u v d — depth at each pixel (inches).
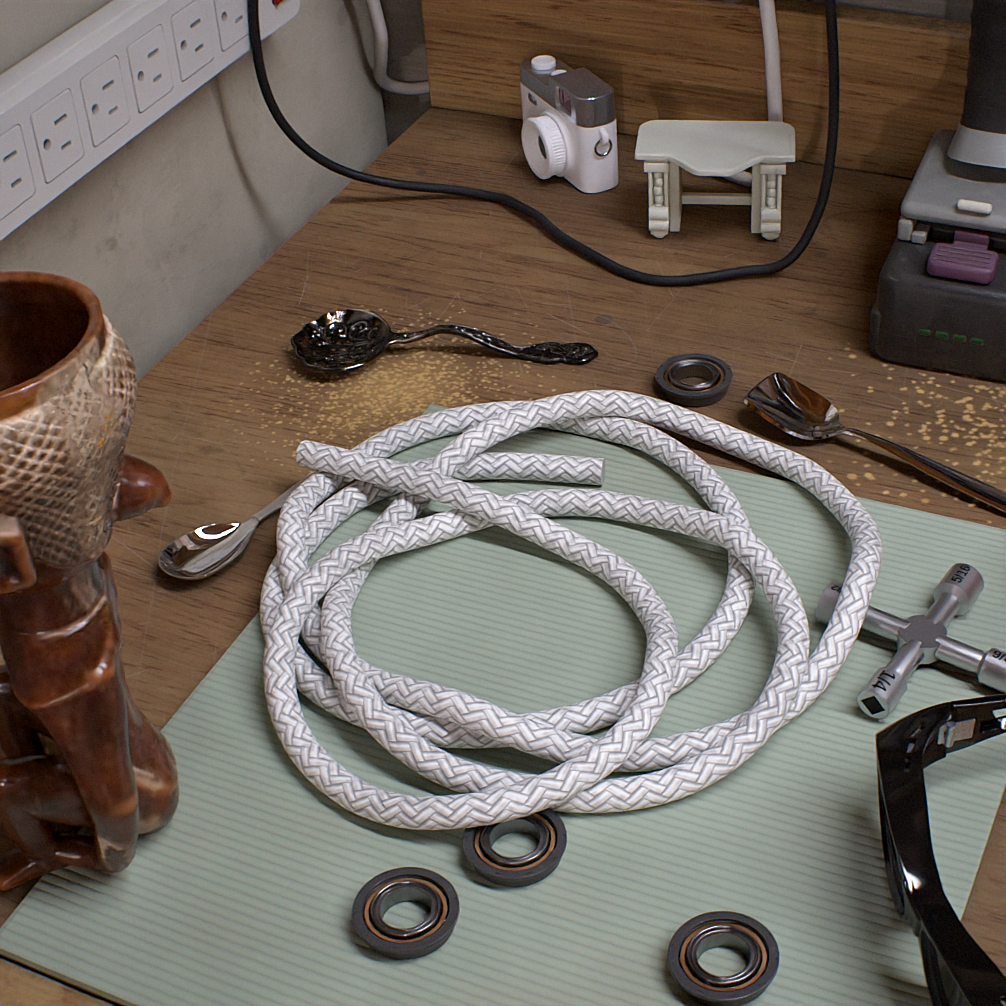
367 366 32.20
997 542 26.87
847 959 20.92
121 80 30.49
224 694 25.35
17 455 17.90
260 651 26.03
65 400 18.10
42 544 19.04
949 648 24.45
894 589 26.18
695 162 33.53
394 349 32.59
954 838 22.29
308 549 27.39
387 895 21.87
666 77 37.60
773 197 34.26
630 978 20.95
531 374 31.63
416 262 35.08
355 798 23.05
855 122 36.29
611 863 22.40
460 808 22.42
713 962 21.05
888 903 21.55
